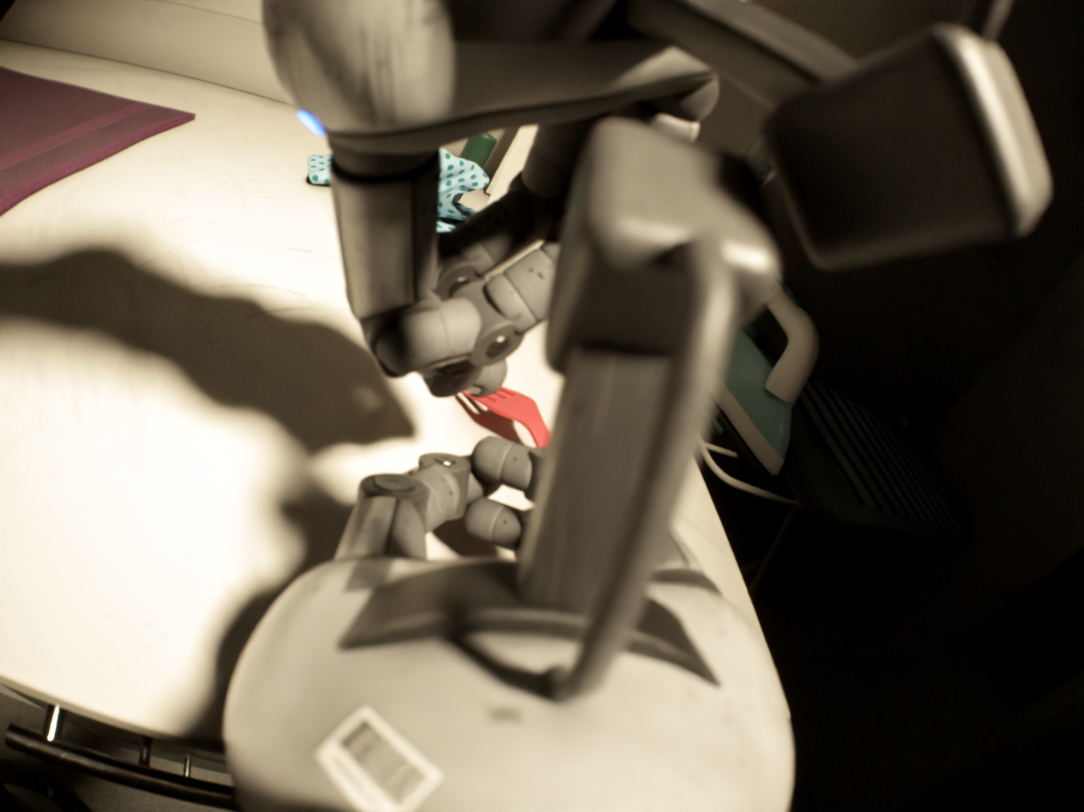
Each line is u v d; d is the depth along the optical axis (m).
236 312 0.218
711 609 0.069
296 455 0.184
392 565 0.070
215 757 0.311
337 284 0.278
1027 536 0.850
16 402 0.115
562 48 0.055
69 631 0.087
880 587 1.226
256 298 0.232
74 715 0.239
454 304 0.118
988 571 0.926
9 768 0.323
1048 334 0.896
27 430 0.113
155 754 0.416
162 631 0.108
